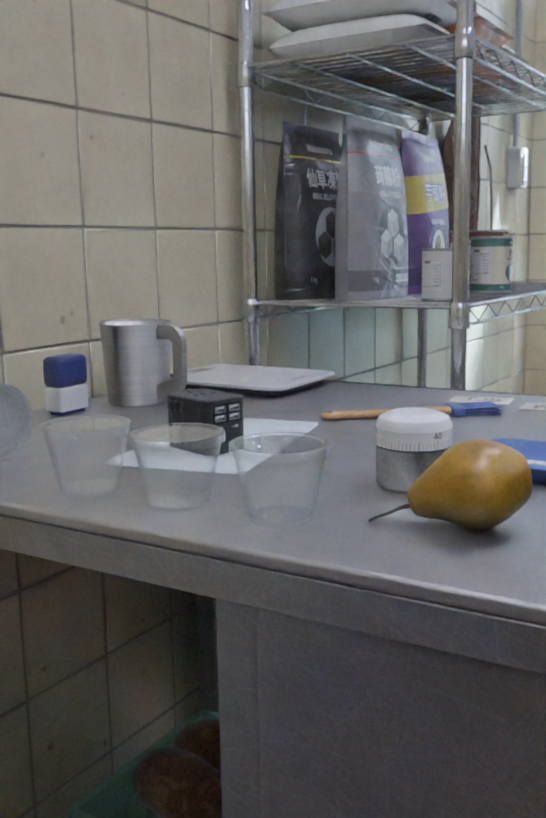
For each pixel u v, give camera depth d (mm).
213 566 598
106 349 1116
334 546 583
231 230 1485
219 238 1454
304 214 1461
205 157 1404
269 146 1562
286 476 764
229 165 1462
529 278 3013
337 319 1836
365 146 1416
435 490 603
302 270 1475
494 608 496
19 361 1107
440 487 600
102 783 1185
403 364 2152
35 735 1181
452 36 1234
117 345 1102
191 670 1480
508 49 1788
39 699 1182
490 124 2564
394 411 720
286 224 1466
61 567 1198
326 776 606
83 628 1245
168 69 1310
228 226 1473
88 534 656
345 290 1440
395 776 577
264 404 1121
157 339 1110
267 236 1579
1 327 1080
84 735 1264
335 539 597
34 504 693
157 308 1331
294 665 605
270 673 617
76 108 1160
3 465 823
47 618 1183
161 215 1322
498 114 1985
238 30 1411
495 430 938
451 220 2233
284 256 1478
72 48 1145
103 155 1207
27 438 857
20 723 1156
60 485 748
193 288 1404
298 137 1469
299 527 624
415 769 568
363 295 1431
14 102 1068
